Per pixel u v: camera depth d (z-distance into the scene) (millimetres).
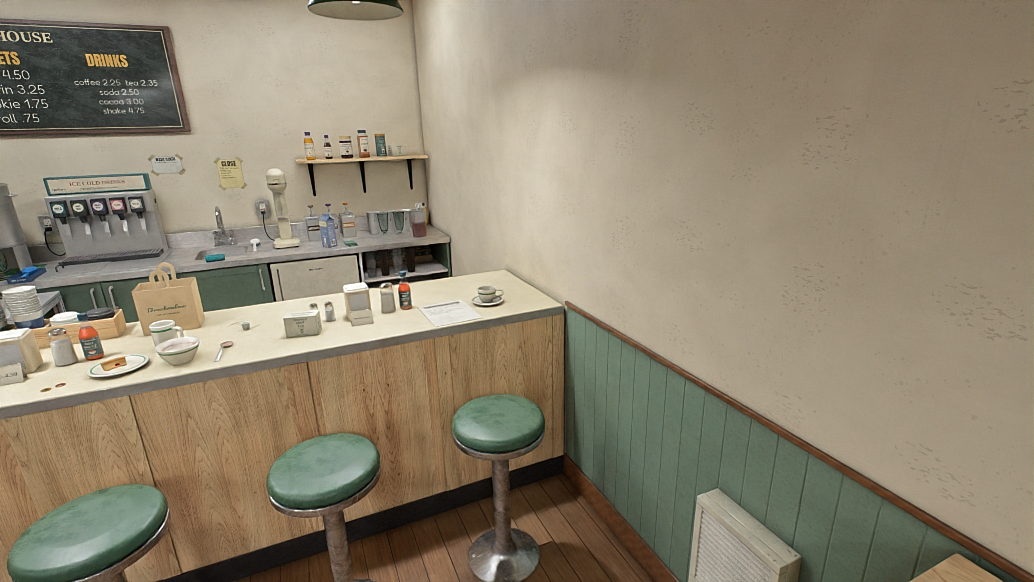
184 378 1760
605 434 2189
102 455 1722
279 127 3791
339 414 2036
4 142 3188
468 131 3198
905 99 960
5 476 1623
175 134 3540
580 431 2399
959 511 981
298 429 1982
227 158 3708
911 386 1027
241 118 3676
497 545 2080
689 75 1445
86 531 1390
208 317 2285
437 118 3772
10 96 3124
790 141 1190
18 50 3084
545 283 2510
